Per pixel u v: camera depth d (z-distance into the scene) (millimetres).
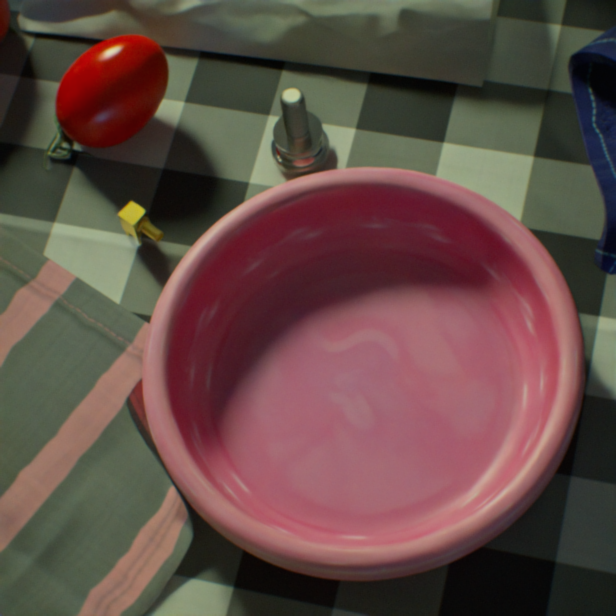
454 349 473
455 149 515
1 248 511
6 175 525
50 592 458
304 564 426
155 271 504
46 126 532
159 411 448
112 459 475
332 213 485
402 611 448
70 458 476
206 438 463
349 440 463
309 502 455
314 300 485
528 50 530
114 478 472
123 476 472
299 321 482
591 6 536
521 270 466
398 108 524
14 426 482
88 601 456
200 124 528
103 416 482
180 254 506
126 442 477
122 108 504
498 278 476
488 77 527
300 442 464
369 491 456
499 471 453
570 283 490
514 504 428
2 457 478
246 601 453
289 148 506
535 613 445
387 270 487
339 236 490
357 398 469
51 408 484
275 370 475
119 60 502
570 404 439
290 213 481
